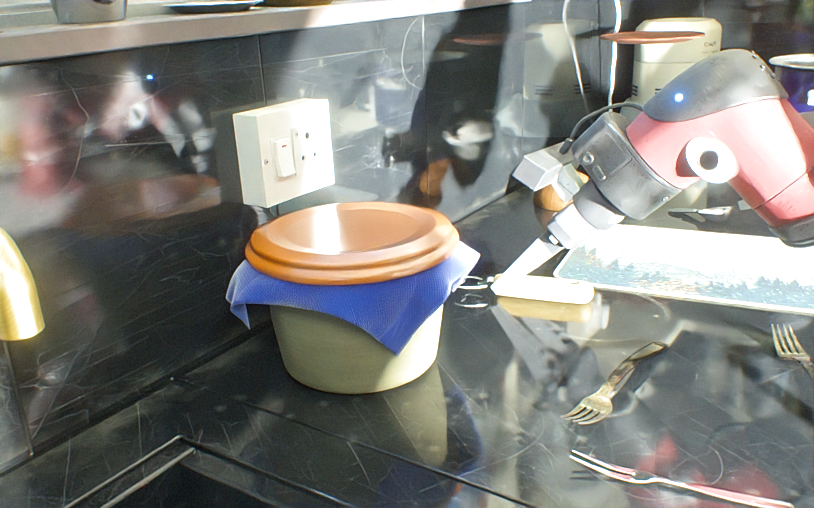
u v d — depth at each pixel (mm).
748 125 673
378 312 622
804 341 737
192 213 719
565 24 1384
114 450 620
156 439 632
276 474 579
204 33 688
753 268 912
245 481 575
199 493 601
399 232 681
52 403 626
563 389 674
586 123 1548
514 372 707
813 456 565
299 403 674
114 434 643
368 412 653
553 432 613
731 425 610
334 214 745
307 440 619
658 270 921
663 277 900
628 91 1737
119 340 672
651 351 716
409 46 979
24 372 601
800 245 694
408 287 627
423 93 1024
